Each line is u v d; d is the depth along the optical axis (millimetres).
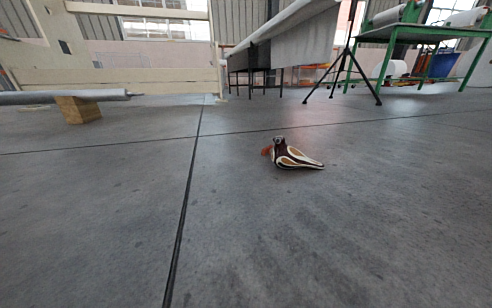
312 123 893
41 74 1429
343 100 1813
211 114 1193
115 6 2116
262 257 222
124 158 524
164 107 1573
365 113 1120
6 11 4022
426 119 928
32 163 503
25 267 216
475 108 1214
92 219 291
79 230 269
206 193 352
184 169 450
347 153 527
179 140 675
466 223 268
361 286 189
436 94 2232
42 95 943
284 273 204
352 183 375
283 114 1142
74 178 418
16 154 571
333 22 978
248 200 329
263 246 237
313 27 1147
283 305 175
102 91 1010
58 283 198
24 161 517
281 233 257
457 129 742
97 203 329
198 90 1794
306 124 876
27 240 254
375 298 179
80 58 2159
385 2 6144
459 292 182
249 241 245
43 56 1666
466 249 227
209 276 202
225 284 194
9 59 1373
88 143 662
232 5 5050
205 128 840
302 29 1246
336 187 363
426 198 324
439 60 2446
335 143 610
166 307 181
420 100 1689
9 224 284
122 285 195
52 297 185
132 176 422
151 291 189
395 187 359
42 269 213
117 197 345
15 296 187
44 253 234
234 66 2462
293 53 1400
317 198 331
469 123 832
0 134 809
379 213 291
